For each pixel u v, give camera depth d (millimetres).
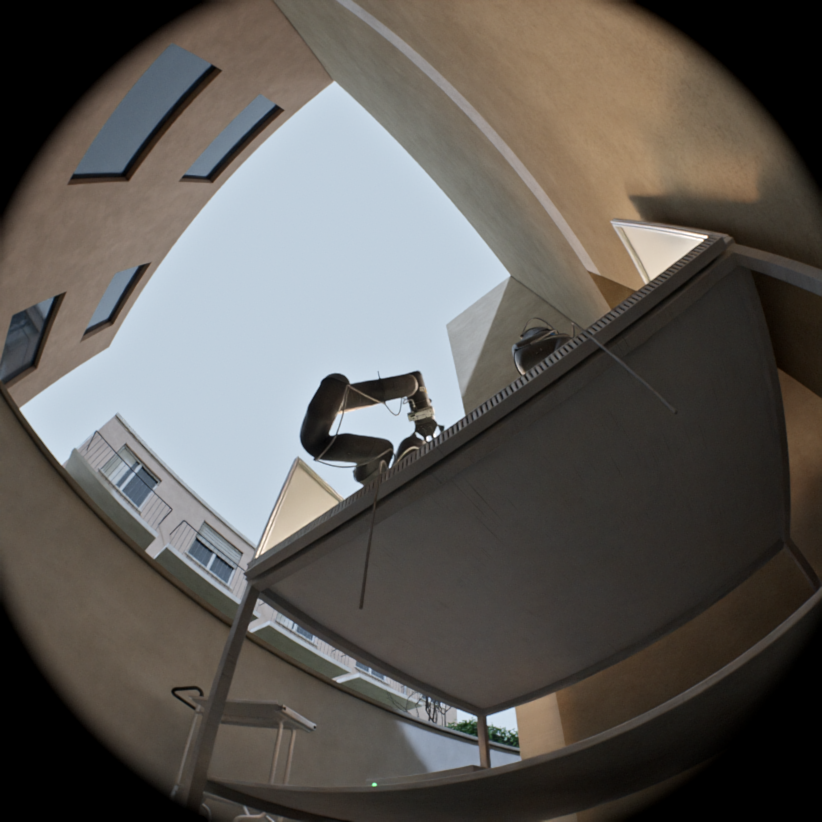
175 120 3811
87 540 2209
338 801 451
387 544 1030
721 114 476
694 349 791
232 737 2116
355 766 2702
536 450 905
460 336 7309
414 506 973
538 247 3487
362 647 1263
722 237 650
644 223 1071
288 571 1039
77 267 4603
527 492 956
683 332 775
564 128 1221
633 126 827
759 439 899
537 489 953
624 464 925
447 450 877
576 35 652
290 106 6146
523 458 914
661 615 1242
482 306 7775
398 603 1141
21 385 5034
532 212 2717
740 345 780
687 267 689
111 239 5017
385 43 1929
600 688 1560
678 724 303
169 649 2267
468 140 2602
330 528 978
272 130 6623
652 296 722
